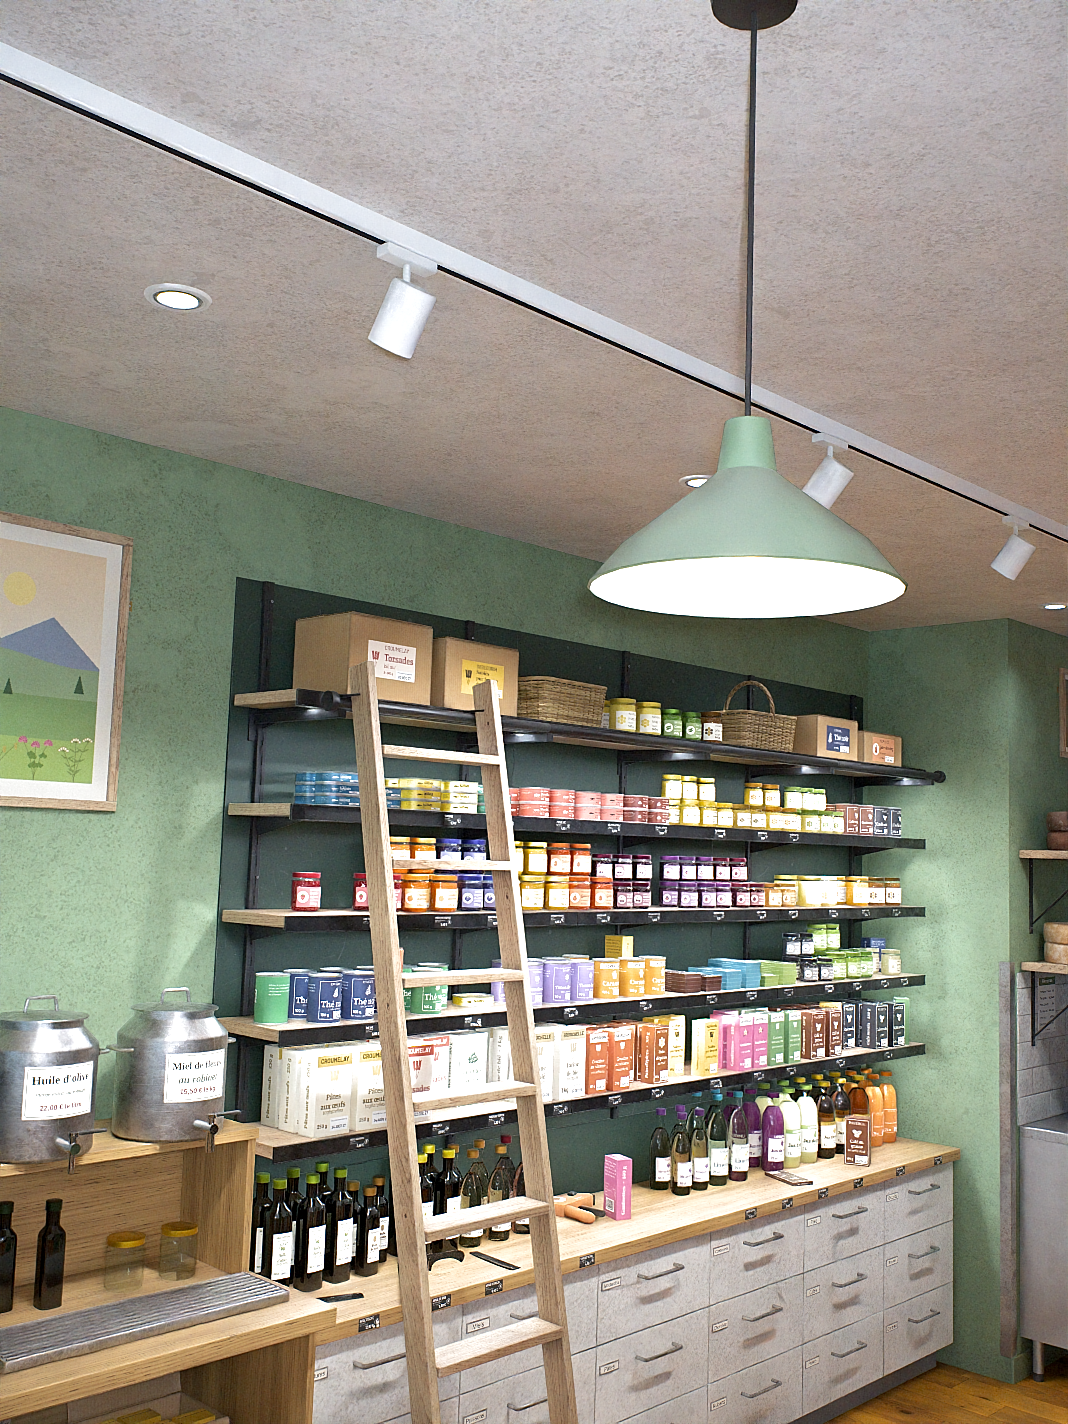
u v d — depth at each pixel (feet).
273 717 11.112
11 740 9.830
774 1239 13.798
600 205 6.552
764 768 16.132
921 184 6.248
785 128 5.806
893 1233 15.685
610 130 5.868
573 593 14.272
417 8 5.057
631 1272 12.412
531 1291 11.493
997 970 16.781
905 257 7.009
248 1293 9.355
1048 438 9.898
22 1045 8.778
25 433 10.053
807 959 15.636
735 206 6.518
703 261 7.133
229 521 11.282
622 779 14.573
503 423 9.960
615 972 13.155
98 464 10.461
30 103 5.802
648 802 13.828
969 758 17.310
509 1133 13.179
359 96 5.665
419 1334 9.312
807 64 5.333
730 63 5.343
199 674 11.004
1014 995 16.723
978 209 6.469
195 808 10.915
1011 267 7.086
